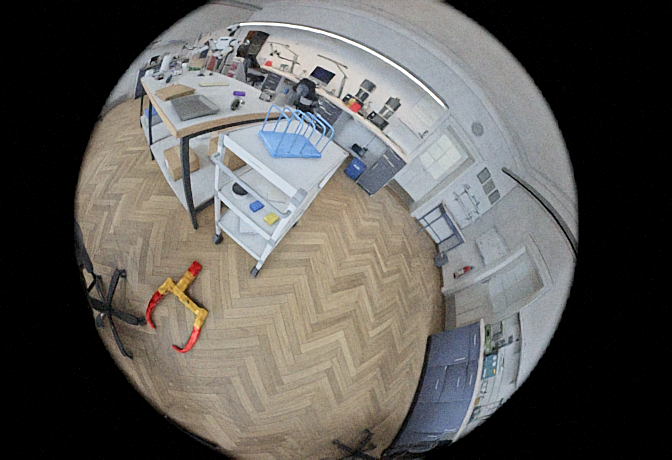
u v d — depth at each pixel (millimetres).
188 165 527
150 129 572
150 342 295
